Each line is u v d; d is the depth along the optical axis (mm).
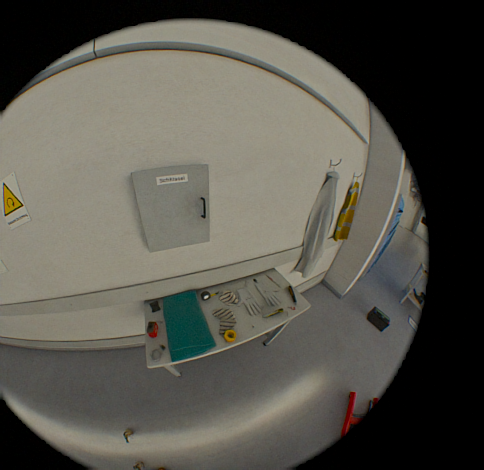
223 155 526
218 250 820
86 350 1181
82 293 741
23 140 225
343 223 1017
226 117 426
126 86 272
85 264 644
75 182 428
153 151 458
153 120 385
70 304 739
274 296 829
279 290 873
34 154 287
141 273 773
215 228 731
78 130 317
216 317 765
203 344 614
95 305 798
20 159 263
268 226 817
